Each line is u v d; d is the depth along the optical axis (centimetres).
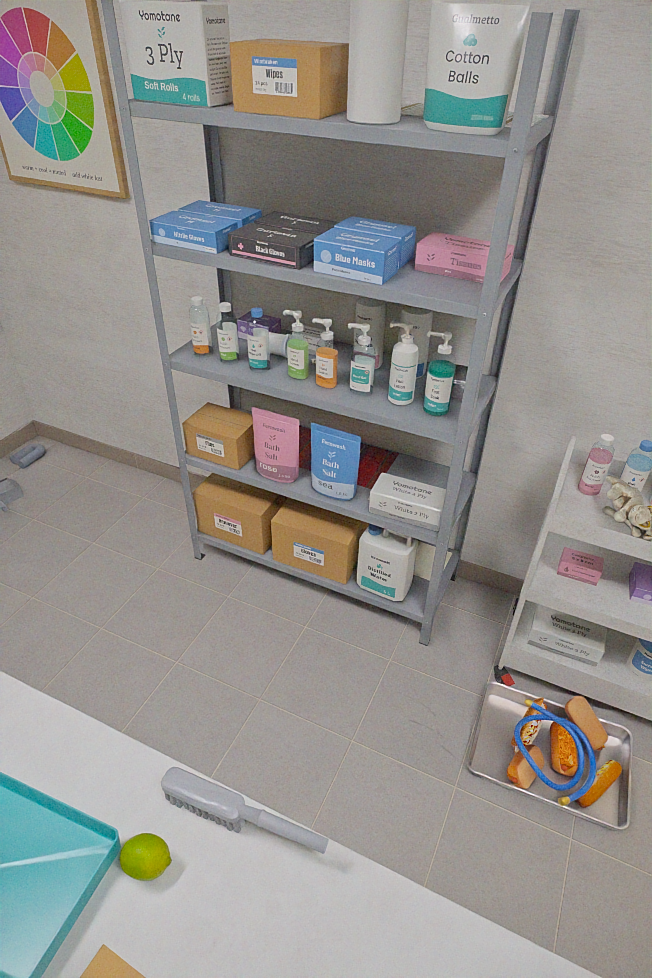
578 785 183.5
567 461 174.7
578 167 152.4
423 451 221.7
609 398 181.9
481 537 233.0
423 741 193.4
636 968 149.3
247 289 214.4
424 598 220.6
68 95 198.2
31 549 255.3
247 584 242.7
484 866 166.1
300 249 156.5
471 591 242.2
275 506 232.8
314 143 176.4
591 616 177.5
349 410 176.5
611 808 178.5
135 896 84.1
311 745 191.7
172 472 289.4
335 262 154.4
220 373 189.8
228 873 86.5
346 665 214.6
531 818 176.0
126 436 290.3
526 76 114.4
